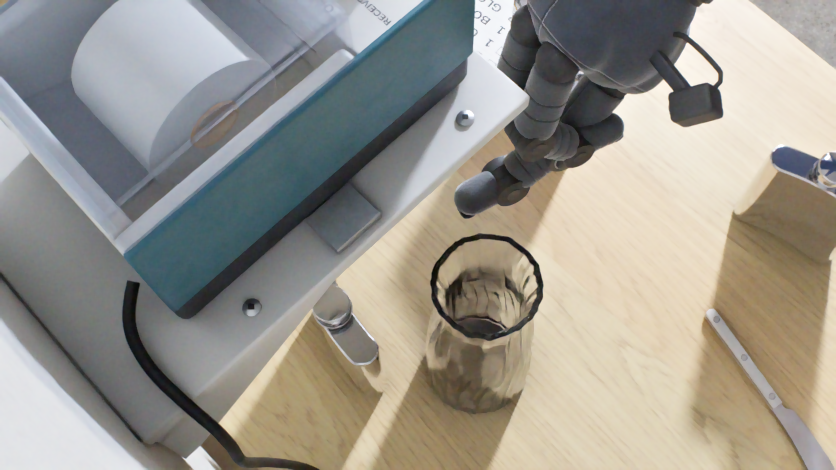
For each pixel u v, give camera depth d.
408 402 0.793
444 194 0.854
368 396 0.795
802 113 0.874
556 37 0.552
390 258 0.835
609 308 0.816
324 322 0.698
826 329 0.805
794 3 1.912
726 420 0.782
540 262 0.831
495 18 0.912
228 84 0.452
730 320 0.810
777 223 0.812
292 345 0.811
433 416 0.788
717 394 0.789
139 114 0.440
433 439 0.782
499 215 0.846
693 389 0.791
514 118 0.606
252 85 0.469
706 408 0.785
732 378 0.793
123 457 0.403
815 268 0.824
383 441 0.782
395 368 0.802
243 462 0.550
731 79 0.887
